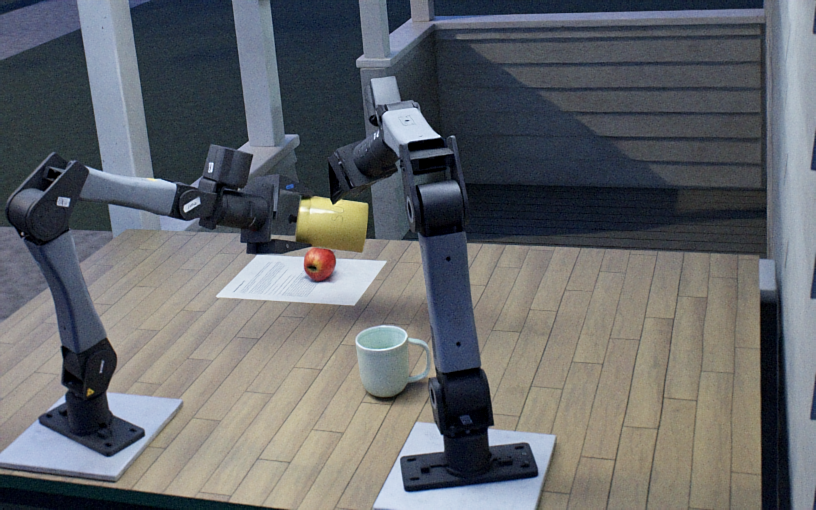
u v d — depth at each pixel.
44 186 1.734
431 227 1.563
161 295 2.310
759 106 4.917
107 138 2.772
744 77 4.905
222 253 2.499
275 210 1.967
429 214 1.550
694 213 4.836
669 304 2.075
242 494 1.619
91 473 1.687
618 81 5.078
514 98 5.253
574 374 1.862
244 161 1.910
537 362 1.911
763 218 4.718
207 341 2.093
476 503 1.532
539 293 2.166
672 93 5.024
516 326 2.044
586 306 2.096
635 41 5.015
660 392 1.785
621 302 2.099
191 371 1.987
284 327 2.121
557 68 5.156
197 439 1.771
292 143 3.643
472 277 2.263
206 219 1.880
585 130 5.183
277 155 3.529
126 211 2.810
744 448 1.621
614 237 4.661
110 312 2.252
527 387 1.835
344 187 1.924
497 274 2.266
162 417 1.822
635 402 1.764
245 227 1.946
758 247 4.443
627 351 1.921
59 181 1.674
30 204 1.658
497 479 1.574
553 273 2.248
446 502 1.540
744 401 1.739
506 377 1.872
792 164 1.526
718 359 1.868
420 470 1.601
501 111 5.294
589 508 1.519
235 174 1.903
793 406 1.559
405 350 1.828
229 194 1.913
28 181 1.715
